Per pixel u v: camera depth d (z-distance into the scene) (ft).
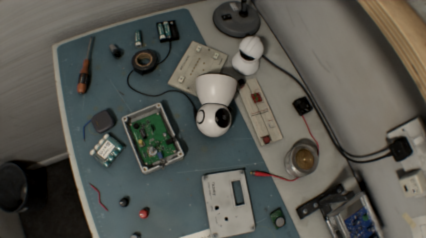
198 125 1.692
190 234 1.553
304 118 1.989
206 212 1.620
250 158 1.799
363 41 1.449
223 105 1.708
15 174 3.621
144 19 2.150
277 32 2.325
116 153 1.637
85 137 1.692
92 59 1.932
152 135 1.719
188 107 1.884
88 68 1.897
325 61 1.864
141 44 2.043
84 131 1.707
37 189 3.602
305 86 2.108
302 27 1.967
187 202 1.629
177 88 1.923
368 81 1.528
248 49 1.816
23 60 1.970
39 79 2.316
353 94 1.701
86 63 1.847
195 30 2.168
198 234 1.557
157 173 1.674
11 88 2.173
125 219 1.530
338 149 1.894
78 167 1.607
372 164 1.712
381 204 1.704
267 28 2.301
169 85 1.932
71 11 1.821
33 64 2.091
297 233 1.636
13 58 1.871
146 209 1.575
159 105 1.764
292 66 2.169
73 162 1.619
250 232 1.604
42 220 3.810
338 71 1.769
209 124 1.630
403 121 1.341
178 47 2.076
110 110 1.793
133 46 2.026
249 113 1.908
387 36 0.612
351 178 1.847
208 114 1.632
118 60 1.958
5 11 1.402
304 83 2.221
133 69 1.934
